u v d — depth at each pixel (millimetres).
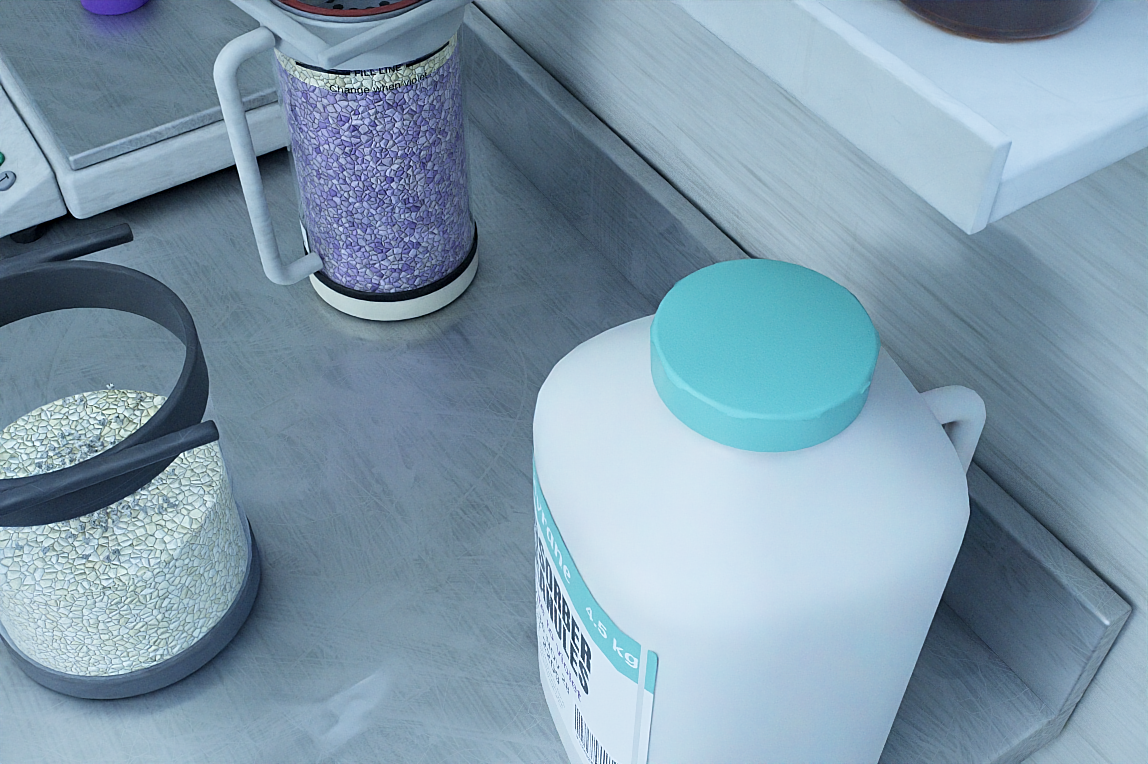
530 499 790
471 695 702
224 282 914
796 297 512
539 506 576
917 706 700
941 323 681
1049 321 613
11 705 695
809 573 491
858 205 700
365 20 721
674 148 837
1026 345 633
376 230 834
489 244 943
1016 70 349
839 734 589
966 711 698
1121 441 605
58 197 931
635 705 546
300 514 781
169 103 949
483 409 838
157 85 964
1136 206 543
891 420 516
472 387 850
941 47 356
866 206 694
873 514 499
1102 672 685
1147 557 621
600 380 537
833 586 494
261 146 982
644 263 887
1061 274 594
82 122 933
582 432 529
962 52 354
